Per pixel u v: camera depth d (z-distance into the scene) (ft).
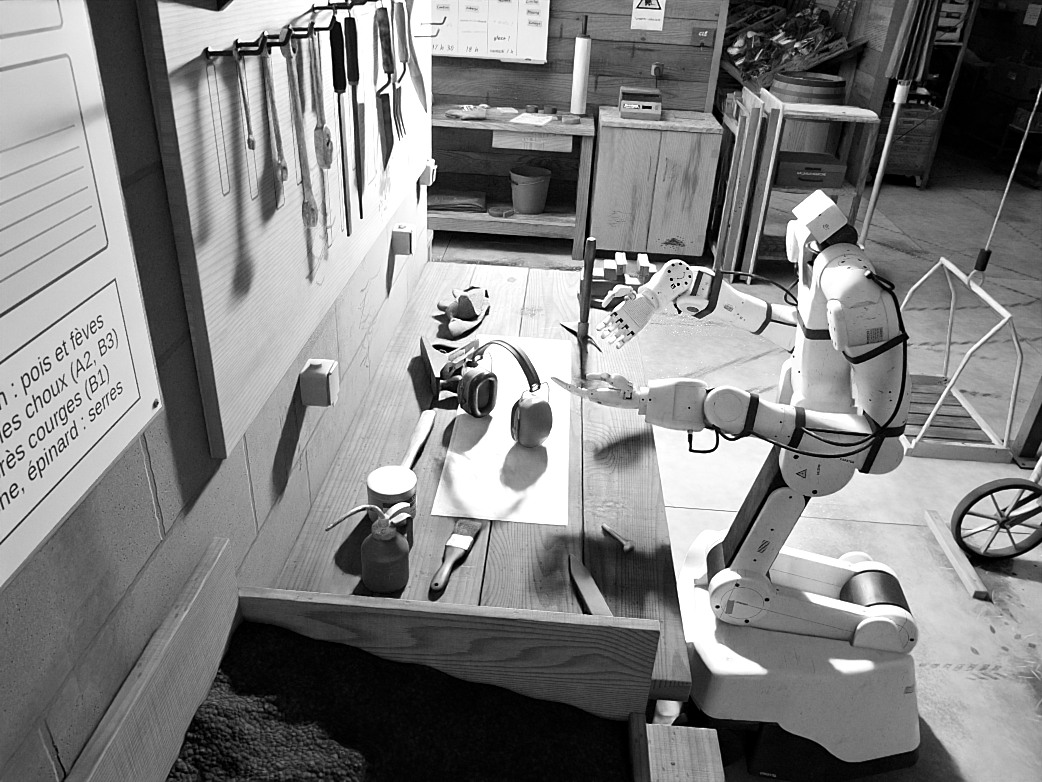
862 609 6.387
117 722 2.498
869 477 10.700
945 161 28.344
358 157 4.760
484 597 4.350
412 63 6.232
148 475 2.894
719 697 6.168
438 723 3.385
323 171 4.505
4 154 1.936
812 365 5.525
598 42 16.902
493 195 18.632
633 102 16.290
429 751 3.273
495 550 4.689
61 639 2.421
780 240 17.515
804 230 5.589
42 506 2.191
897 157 24.251
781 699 6.176
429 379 6.386
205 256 3.061
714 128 15.946
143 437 2.837
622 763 3.474
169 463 3.053
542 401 5.518
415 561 4.571
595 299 7.894
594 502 5.142
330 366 4.664
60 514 2.278
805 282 5.553
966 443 11.120
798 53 24.084
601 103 17.495
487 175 18.419
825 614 6.372
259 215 3.586
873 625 6.249
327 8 4.106
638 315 6.158
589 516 5.013
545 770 3.287
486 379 5.806
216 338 3.220
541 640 3.461
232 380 3.417
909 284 17.229
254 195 3.509
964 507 8.966
